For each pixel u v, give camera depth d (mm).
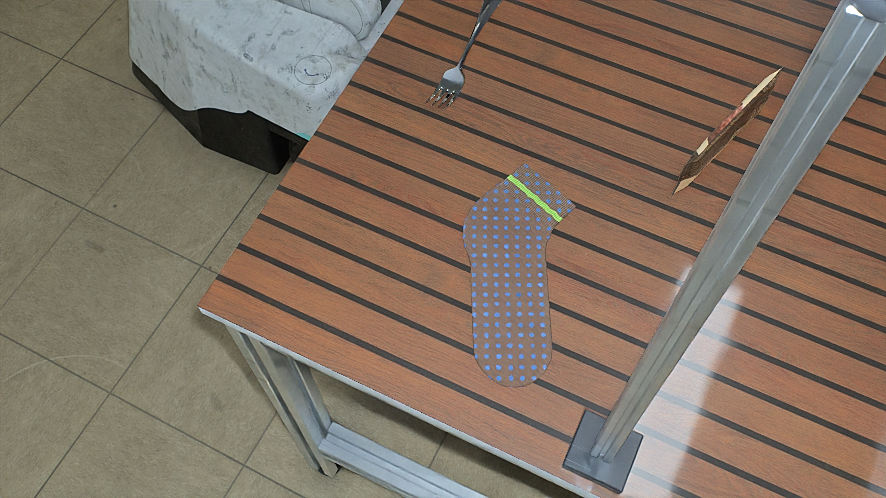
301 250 918
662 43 1052
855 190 952
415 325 877
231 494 1515
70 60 1978
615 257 913
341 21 1545
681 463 810
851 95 312
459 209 942
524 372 850
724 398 840
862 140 984
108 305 1687
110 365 1629
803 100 325
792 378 850
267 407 1590
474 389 845
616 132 990
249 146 1719
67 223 1775
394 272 905
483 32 1061
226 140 1741
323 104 1492
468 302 889
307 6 1552
